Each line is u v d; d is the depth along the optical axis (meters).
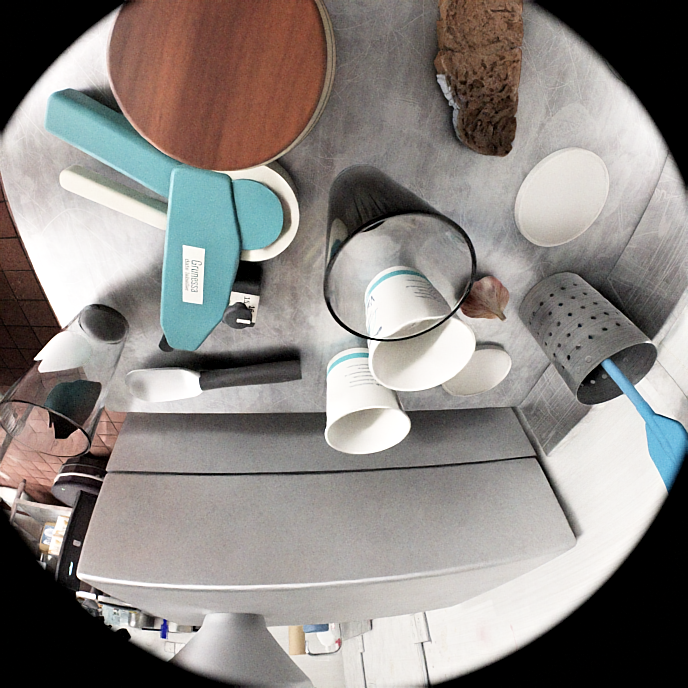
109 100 0.229
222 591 0.345
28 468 2.319
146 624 2.151
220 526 0.399
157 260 0.324
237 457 0.475
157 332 0.383
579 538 0.429
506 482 0.478
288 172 0.282
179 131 0.149
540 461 0.535
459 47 0.217
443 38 0.217
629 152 0.284
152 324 0.375
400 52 0.229
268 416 0.535
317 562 0.378
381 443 0.411
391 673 1.157
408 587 0.410
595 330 0.304
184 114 0.144
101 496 0.404
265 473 0.465
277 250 0.290
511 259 0.359
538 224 0.325
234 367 0.432
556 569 0.462
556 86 0.247
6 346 1.493
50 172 0.256
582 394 0.344
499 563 0.389
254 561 0.372
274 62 0.135
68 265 0.316
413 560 0.387
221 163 0.161
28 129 0.229
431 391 0.503
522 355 0.468
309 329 0.400
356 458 0.493
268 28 0.126
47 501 2.747
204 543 0.380
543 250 0.355
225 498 0.427
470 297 0.358
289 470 0.468
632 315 0.350
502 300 0.356
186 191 0.244
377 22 0.215
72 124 0.206
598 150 0.284
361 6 0.208
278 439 0.505
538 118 0.265
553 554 0.408
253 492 0.438
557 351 0.337
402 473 0.480
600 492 0.407
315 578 0.364
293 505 0.430
